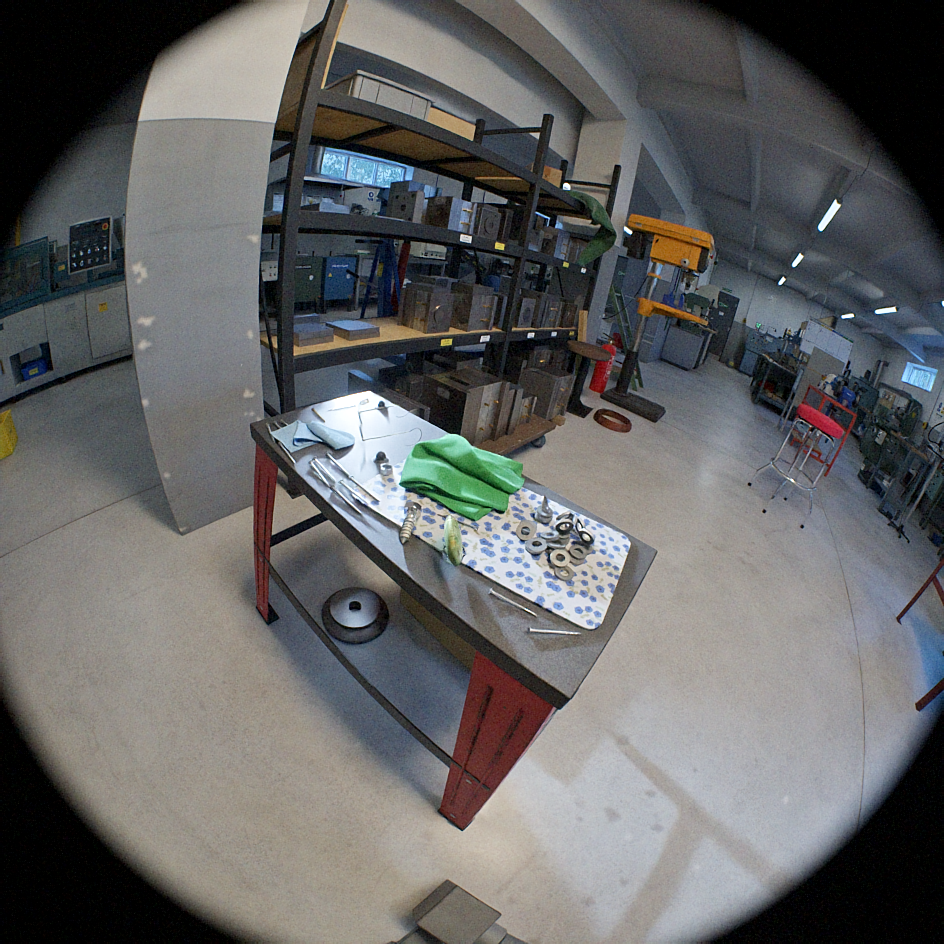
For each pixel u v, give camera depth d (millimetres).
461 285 1771
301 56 632
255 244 862
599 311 3033
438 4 874
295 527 912
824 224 2314
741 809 550
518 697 385
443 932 274
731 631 1128
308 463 586
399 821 555
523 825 578
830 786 513
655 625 1139
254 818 467
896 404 4686
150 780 425
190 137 509
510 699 393
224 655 788
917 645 950
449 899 335
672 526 1670
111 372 2199
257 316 996
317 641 911
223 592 954
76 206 1647
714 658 1021
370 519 507
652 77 1608
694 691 911
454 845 523
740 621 1173
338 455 628
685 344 5604
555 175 1732
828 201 1987
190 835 365
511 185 1824
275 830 460
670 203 3758
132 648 684
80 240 1458
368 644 942
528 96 1708
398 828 540
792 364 6168
